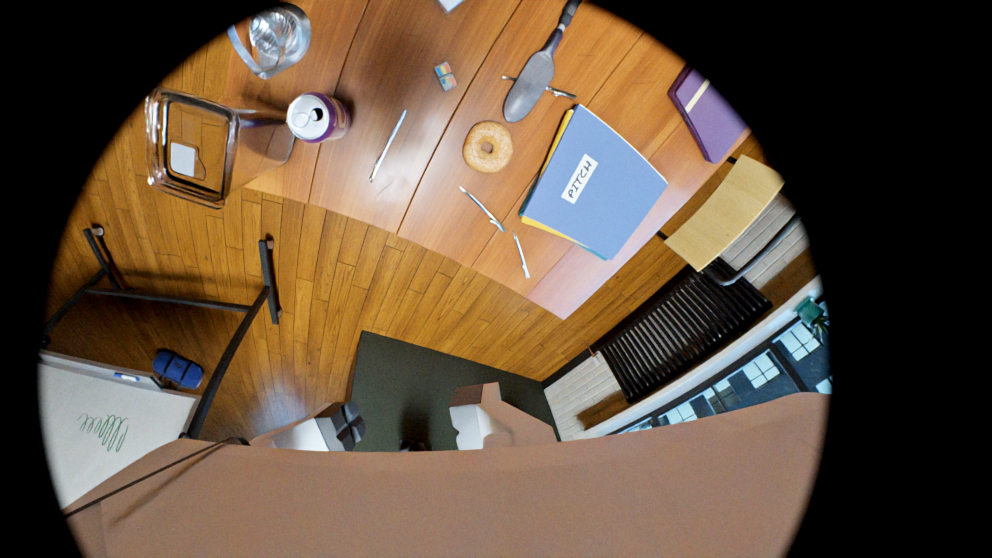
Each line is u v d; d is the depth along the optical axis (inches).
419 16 5.68
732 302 35.03
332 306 56.17
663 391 46.60
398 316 61.29
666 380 49.04
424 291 55.43
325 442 3.35
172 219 29.55
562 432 81.68
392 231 17.01
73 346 43.96
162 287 40.65
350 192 14.10
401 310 59.71
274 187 12.64
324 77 7.82
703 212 17.37
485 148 12.30
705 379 42.75
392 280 52.06
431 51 7.35
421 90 9.21
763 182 9.68
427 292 55.75
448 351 74.98
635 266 49.90
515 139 11.72
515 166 13.26
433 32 6.46
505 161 12.34
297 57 6.45
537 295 23.33
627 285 55.29
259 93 7.54
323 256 44.89
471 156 12.12
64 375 15.63
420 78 8.62
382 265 48.59
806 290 17.08
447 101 9.82
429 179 13.97
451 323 65.00
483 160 12.29
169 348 58.11
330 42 6.25
